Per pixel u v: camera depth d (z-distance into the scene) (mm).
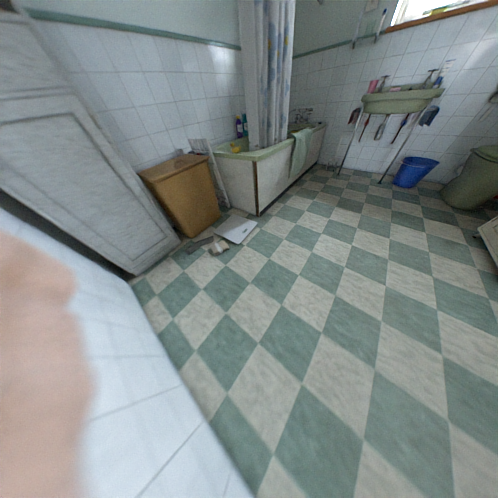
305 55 1408
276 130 1018
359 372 503
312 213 1235
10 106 367
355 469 358
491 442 350
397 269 773
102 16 548
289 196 1482
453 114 1071
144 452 256
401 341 548
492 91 902
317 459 380
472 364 466
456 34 861
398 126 1321
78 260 615
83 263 633
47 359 137
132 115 775
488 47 819
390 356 521
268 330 649
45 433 100
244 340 631
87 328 383
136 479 215
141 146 875
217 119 1209
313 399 471
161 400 390
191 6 747
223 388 520
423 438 376
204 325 695
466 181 983
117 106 711
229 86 1155
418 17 983
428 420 398
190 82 925
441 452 354
